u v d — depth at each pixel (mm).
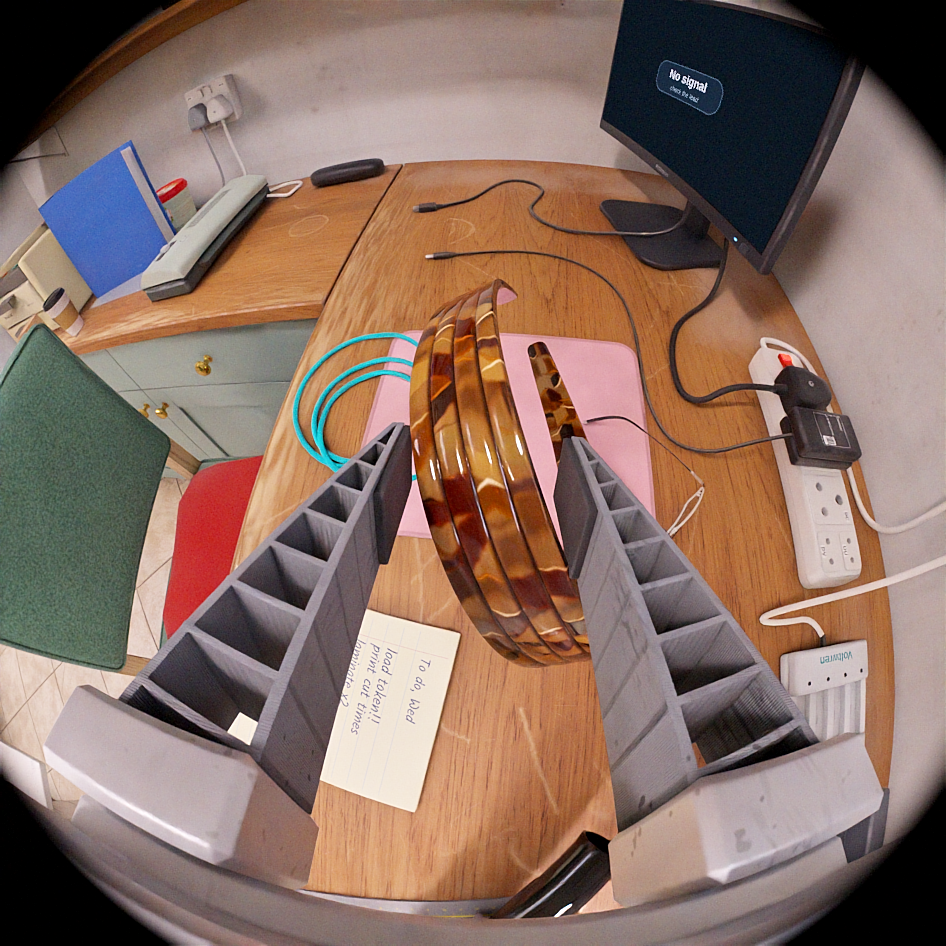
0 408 266
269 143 659
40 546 322
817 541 283
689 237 531
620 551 63
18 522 290
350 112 615
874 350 326
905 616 255
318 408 408
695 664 55
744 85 241
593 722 269
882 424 323
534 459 371
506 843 226
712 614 53
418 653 293
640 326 450
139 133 538
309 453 389
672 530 310
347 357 445
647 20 311
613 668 57
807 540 295
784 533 325
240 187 617
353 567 65
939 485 230
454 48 492
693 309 456
